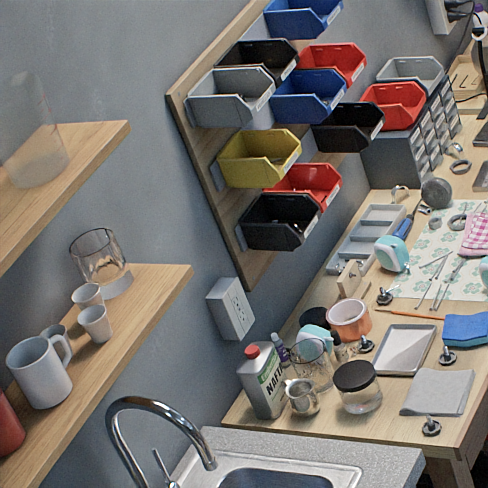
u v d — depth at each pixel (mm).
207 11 2505
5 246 1821
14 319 2096
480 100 3386
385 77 3162
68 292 2212
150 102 2370
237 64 2566
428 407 2499
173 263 2479
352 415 2560
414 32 3338
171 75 2420
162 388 2480
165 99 2410
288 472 2427
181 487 2484
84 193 2226
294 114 2685
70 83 2166
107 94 2257
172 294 2166
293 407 2582
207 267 2583
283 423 2605
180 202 2482
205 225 2564
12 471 1917
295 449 2472
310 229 2620
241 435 2552
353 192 3107
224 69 2474
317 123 2682
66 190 1904
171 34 2408
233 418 2665
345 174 3064
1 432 1921
